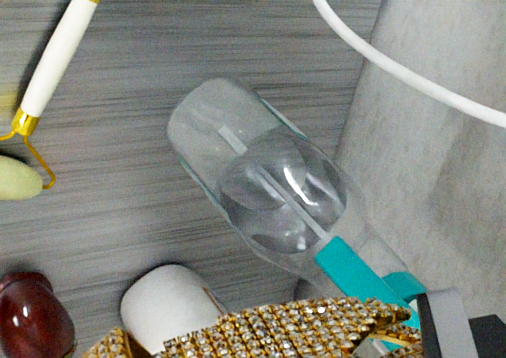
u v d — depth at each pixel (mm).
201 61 419
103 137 411
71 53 354
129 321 477
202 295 478
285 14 433
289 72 460
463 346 117
